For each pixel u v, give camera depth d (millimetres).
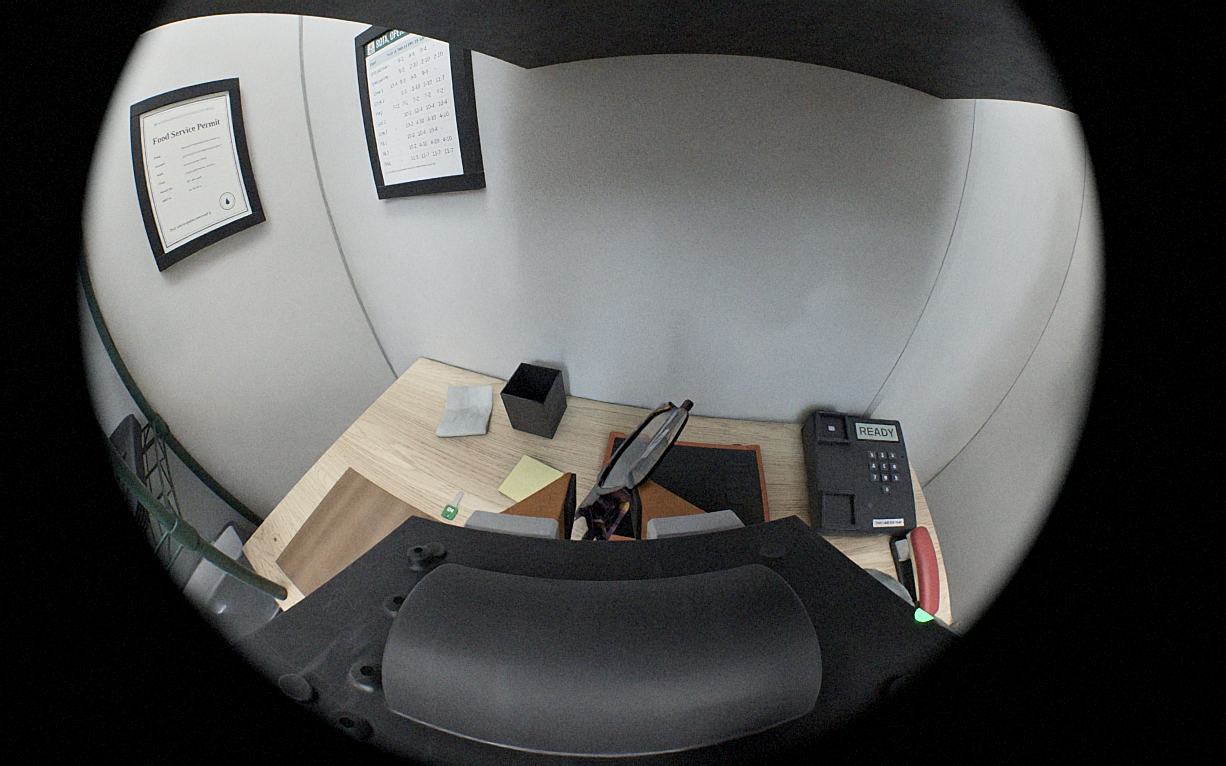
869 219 277
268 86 330
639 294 422
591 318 466
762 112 270
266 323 417
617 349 481
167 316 202
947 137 190
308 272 517
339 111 418
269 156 382
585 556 53
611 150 341
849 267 311
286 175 431
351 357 642
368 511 314
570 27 193
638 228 378
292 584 167
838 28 130
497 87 337
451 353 630
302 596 158
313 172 494
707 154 311
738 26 172
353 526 285
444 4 125
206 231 272
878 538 219
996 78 65
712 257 366
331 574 207
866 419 355
